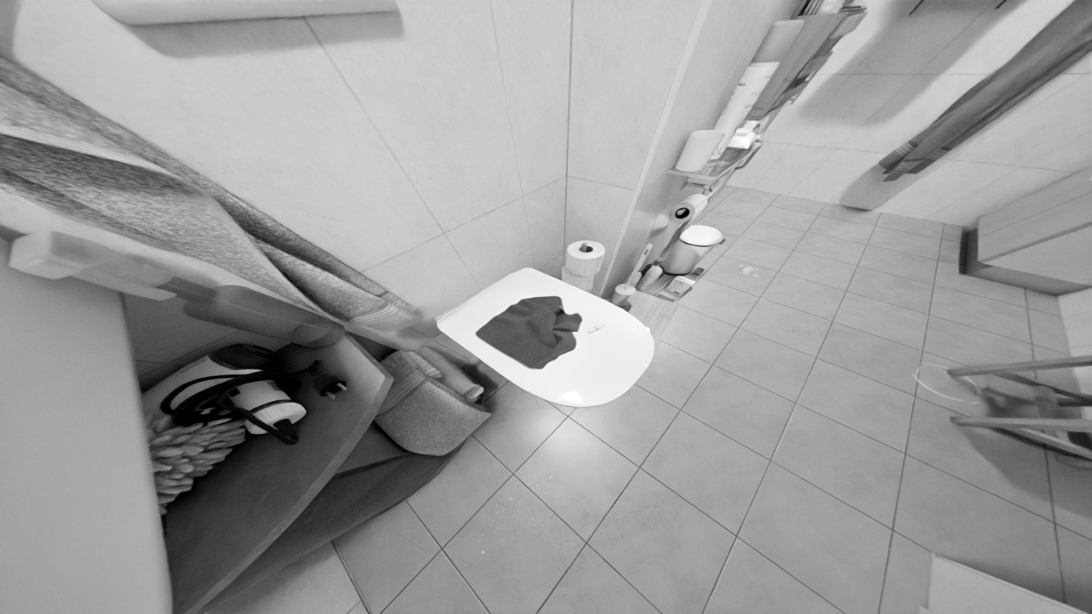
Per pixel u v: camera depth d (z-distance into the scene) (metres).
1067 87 0.890
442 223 0.442
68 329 0.156
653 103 0.381
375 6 0.223
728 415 0.775
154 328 0.274
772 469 0.678
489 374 0.926
